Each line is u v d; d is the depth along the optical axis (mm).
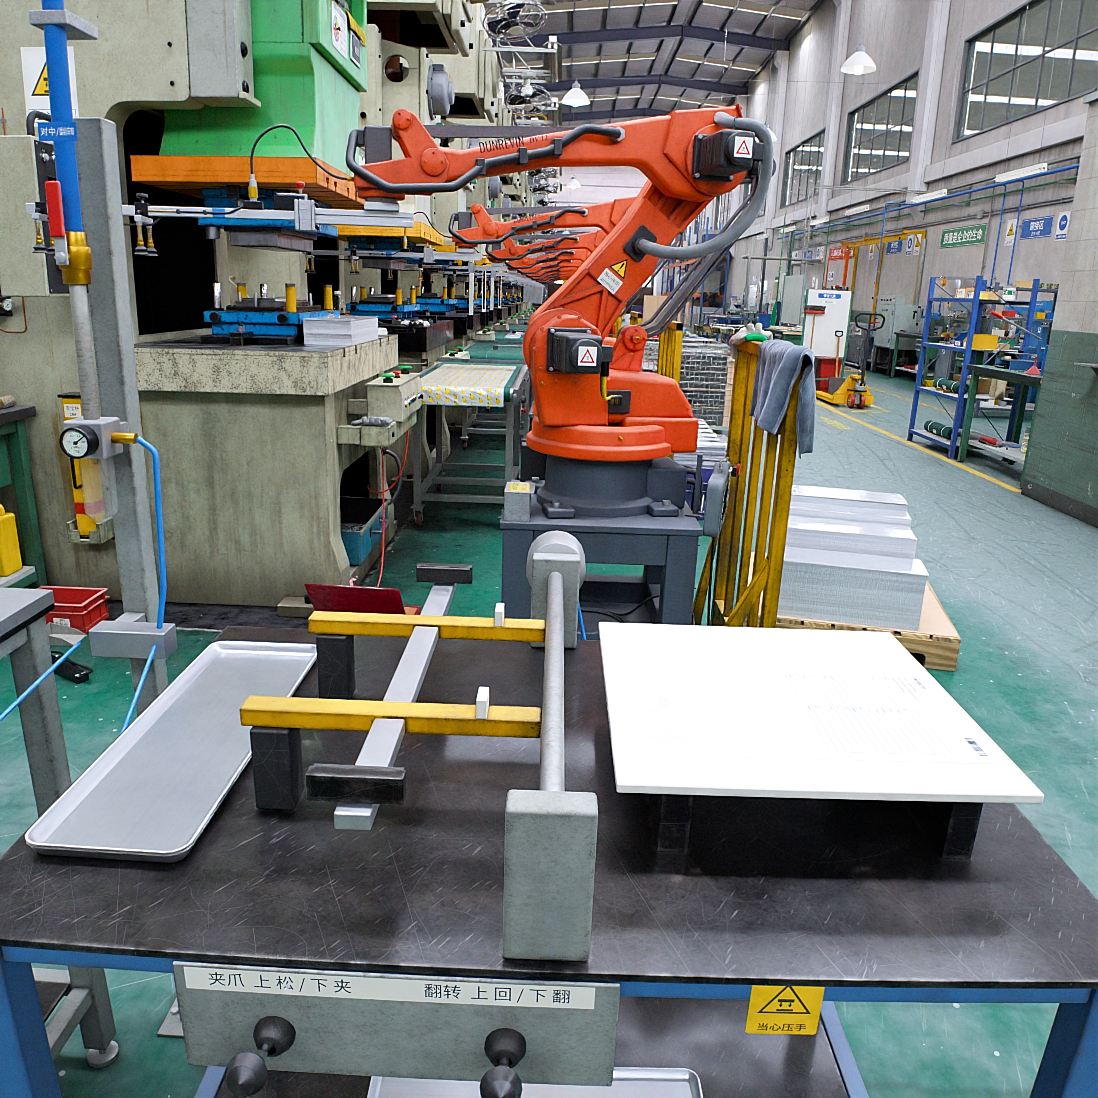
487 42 7386
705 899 749
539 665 1216
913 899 754
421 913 720
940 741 861
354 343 3521
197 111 3178
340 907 723
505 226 4738
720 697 944
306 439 3320
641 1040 1302
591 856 642
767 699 943
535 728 828
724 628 1144
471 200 9981
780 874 785
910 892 763
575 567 1237
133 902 716
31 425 3321
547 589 1247
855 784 780
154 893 728
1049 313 10352
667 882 770
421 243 6196
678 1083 1222
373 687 1130
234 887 741
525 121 10064
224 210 2294
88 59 2930
